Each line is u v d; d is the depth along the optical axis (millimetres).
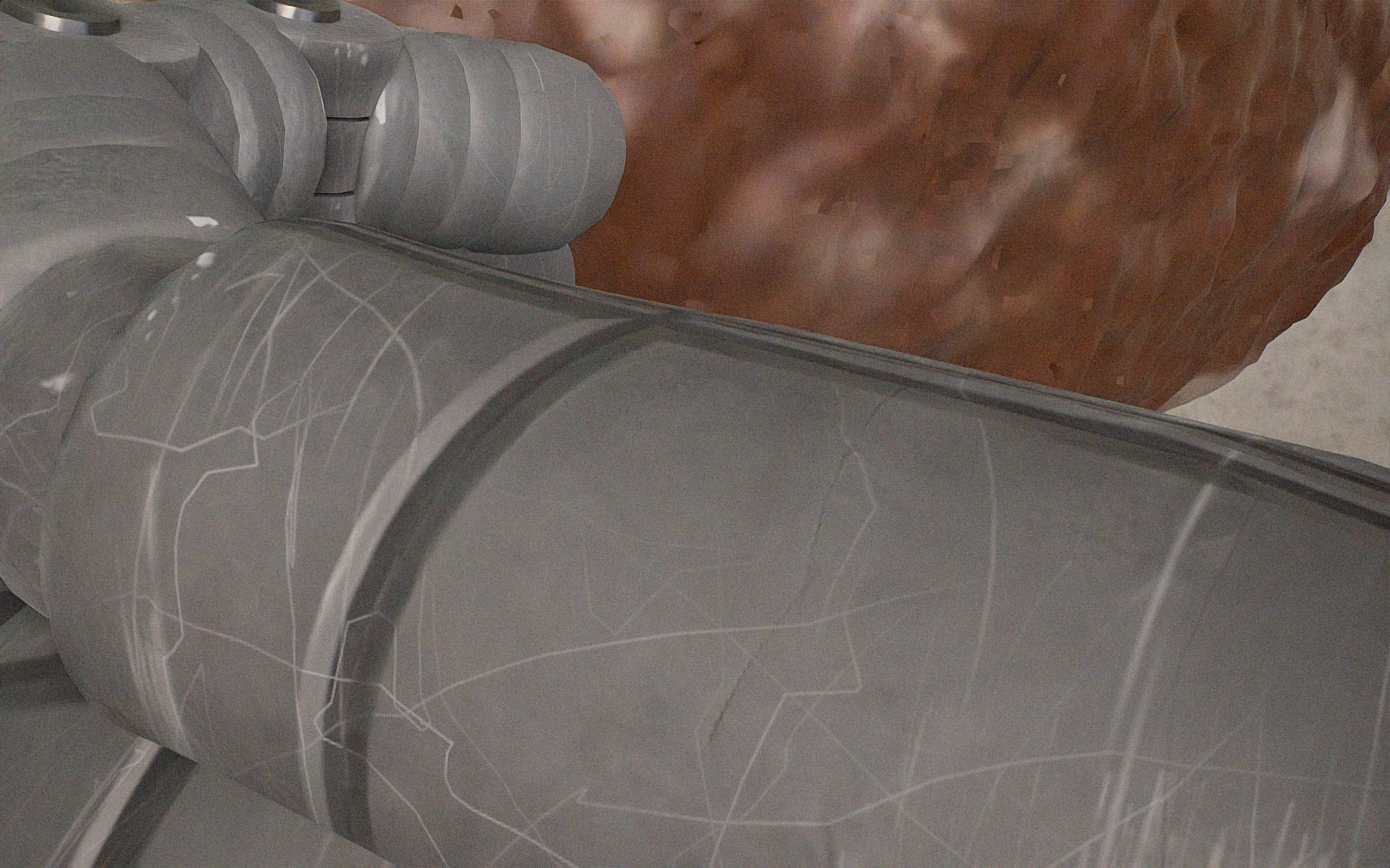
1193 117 275
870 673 67
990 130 247
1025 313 264
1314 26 296
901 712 66
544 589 71
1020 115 250
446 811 73
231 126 116
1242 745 64
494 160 129
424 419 74
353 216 128
